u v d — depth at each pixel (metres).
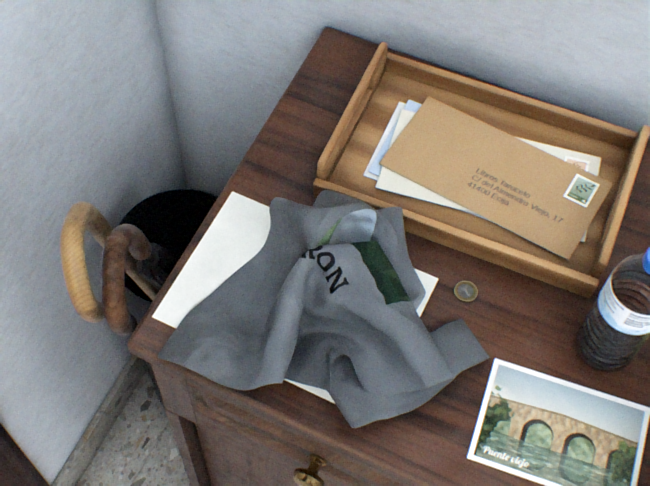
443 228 0.947
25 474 1.438
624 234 0.969
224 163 1.515
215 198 1.401
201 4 1.217
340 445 0.870
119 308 0.940
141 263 1.108
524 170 0.999
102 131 1.265
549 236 0.957
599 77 1.000
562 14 0.956
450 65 1.092
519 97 1.028
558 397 0.882
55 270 1.297
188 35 1.284
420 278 0.952
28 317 1.277
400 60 1.060
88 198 1.304
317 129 1.052
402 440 0.867
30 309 1.273
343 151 1.024
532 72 1.040
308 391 0.895
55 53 1.083
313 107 1.068
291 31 1.177
